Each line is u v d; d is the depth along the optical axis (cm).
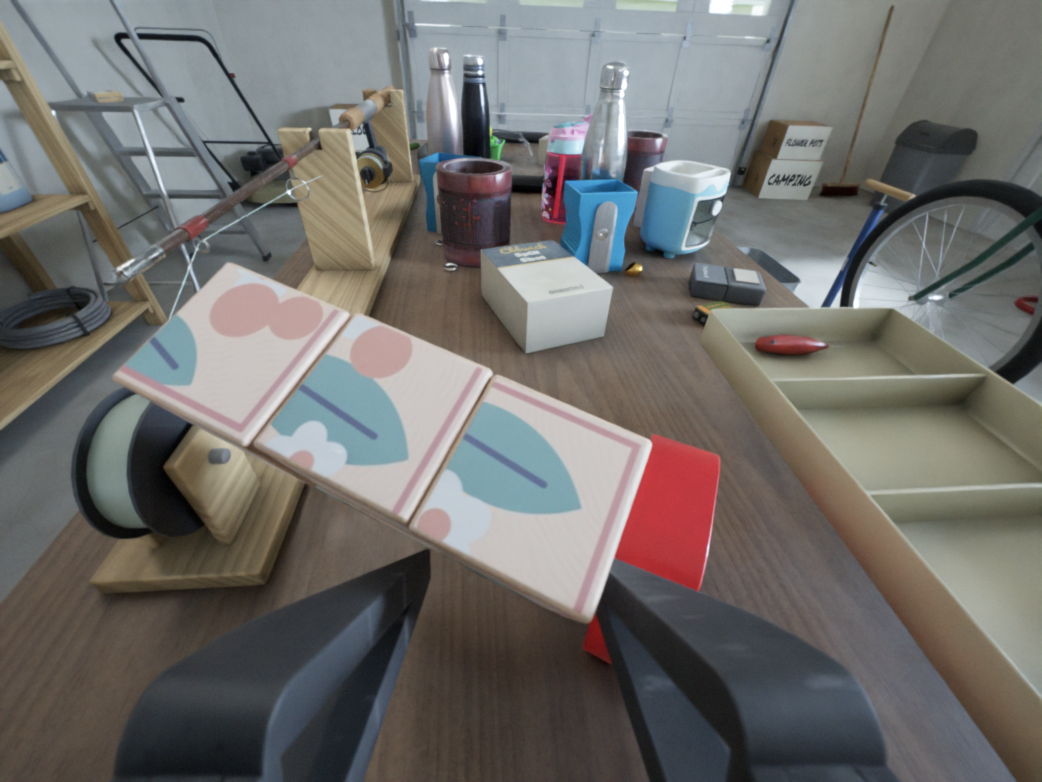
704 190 63.3
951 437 29.7
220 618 26.0
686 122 358.6
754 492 34.6
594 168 64.6
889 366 36.2
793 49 336.2
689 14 314.4
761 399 29.8
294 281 60.9
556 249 55.8
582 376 45.7
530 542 9.6
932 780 21.2
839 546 31.0
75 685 23.2
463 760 21.3
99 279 178.6
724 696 6.2
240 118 326.7
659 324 54.6
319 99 334.1
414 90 331.1
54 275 181.9
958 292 126.4
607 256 64.5
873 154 390.1
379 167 71.8
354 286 56.8
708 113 355.6
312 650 7.0
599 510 9.9
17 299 167.2
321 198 54.3
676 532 19.2
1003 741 16.1
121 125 217.7
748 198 365.9
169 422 24.3
